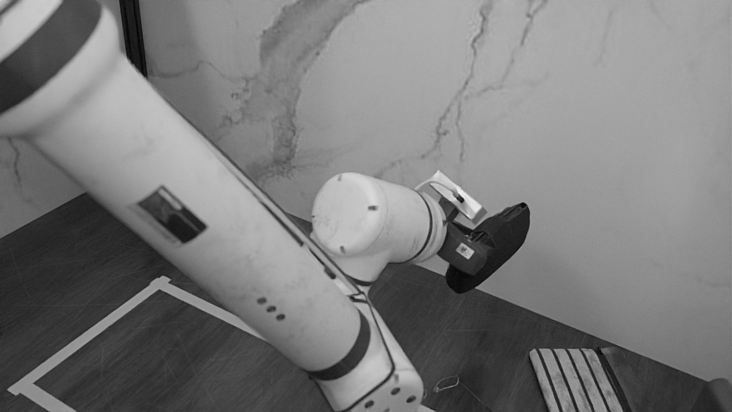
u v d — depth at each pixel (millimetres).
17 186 1312
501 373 1113
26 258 1271
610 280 1136
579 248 1138
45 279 1225
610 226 1089
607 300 1158
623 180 1041
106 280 1235
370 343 668
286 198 1447
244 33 1290
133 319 1155
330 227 750
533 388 1090
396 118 1203
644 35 926
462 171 1185
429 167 1217
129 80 427
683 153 975
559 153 1074
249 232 518
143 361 1077
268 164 1426
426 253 831
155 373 1058
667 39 914
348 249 733
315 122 1305
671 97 947
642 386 1112
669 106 954
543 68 1022
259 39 1278
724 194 973
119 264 1276
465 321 1214
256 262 529
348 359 645
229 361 1091
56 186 1399
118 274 1252
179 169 459
